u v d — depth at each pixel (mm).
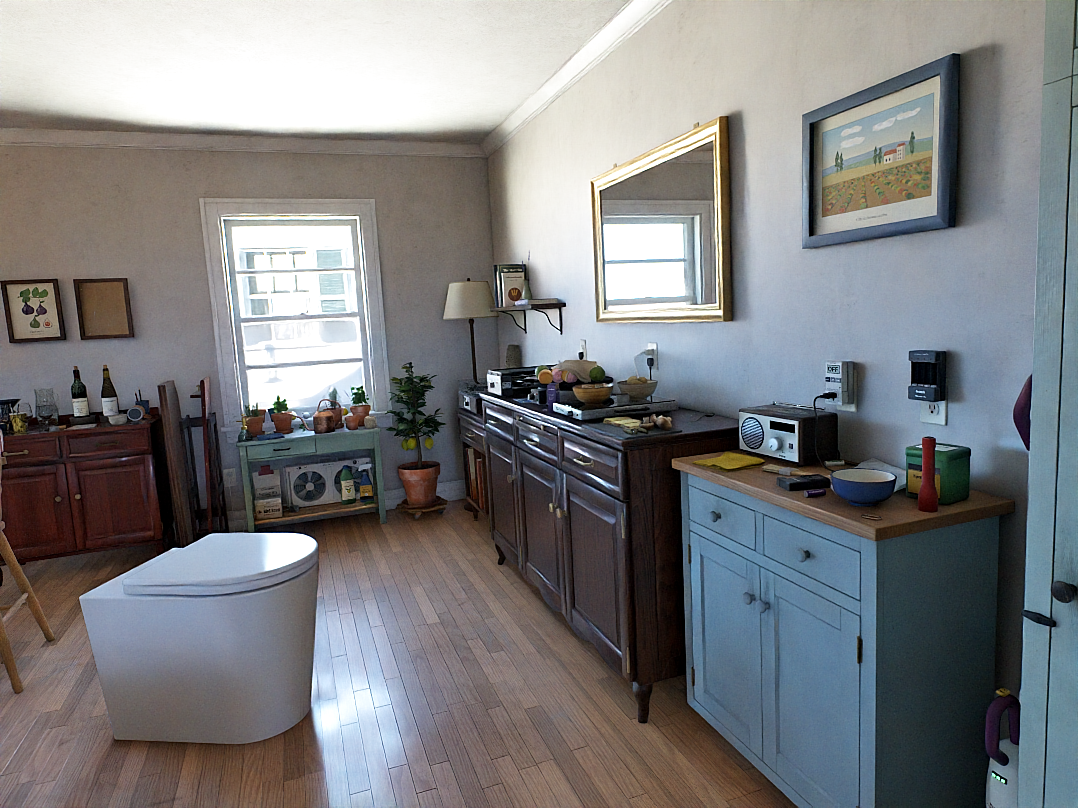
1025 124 1365
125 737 2206
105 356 4102
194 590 2034
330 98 3574
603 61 3019
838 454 1898
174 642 2088
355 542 4078
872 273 1752
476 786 1903
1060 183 960
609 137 3033
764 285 2150
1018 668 1484
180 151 4130
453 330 4807
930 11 1534
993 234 1446
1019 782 1101
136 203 4079
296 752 2098
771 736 1722
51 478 3664
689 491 1979
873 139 1695
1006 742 1314
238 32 2720
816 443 1787
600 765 1962
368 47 2938
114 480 3763
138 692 2154
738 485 1719
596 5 2652
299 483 4456
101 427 3713
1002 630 1511
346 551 3925
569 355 3703
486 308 4408
